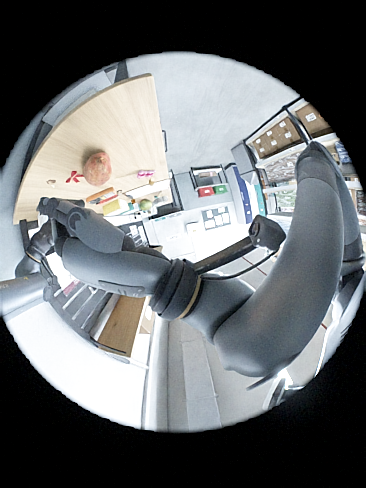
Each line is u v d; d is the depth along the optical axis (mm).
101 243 57
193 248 3089
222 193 2648
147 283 72
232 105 304
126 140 156
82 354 149
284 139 348
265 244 53
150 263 72
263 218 52
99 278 59
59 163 83
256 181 1409
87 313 336
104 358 246
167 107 395
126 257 66
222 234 3014
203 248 3103
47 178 84
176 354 954
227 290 77
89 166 121
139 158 267
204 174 2314
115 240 64
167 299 69
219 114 490
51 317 129
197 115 540
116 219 942
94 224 56
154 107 77
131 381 226
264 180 2403
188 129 800
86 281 62
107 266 58
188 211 2806
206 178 2562
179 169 2216
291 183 1289
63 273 285
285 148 454
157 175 478
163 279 75
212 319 65
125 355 241
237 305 64
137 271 66
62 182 149
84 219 53
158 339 1004
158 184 623
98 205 547
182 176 2533
